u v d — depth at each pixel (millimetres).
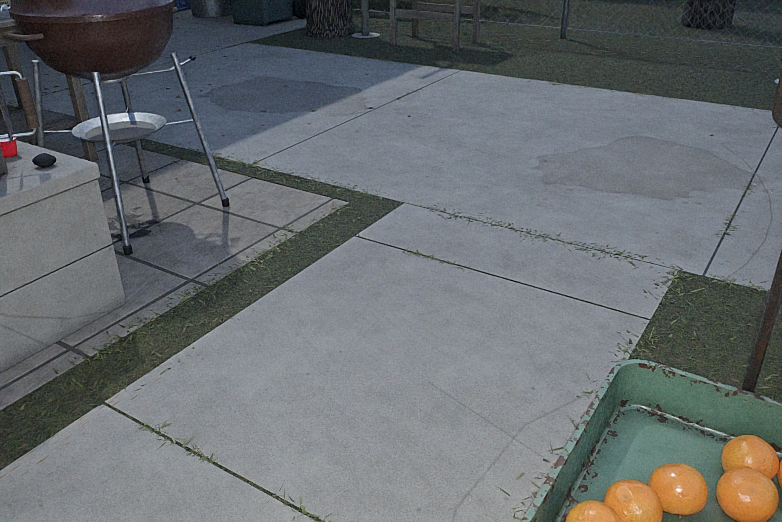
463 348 1760
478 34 5004
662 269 2095
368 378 1661
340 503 1328
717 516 1036
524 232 2330
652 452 1153
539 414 1539
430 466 1408
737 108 3518
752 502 985
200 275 2119
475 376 1660
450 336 1807
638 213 2445
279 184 2750
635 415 1233
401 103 3703
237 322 1883
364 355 1742
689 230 2321
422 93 3869
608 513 951
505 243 2262
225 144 3171
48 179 1679
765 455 1049
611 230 2332
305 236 2334
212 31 5609
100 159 3029
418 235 2324
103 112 2097
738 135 3155
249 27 5736
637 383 1235
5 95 3988
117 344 1804
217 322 1886
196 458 1439
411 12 4836
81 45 2015
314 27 5326
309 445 1467
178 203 2597
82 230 1796
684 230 2322
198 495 1352
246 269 2140
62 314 1809
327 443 1471
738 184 2658
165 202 2607
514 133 3235
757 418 1143
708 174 2752
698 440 1176
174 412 1566
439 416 1539
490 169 2840
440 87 3974
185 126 3417
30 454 1458
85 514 1316
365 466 1411
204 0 6129
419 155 2999
